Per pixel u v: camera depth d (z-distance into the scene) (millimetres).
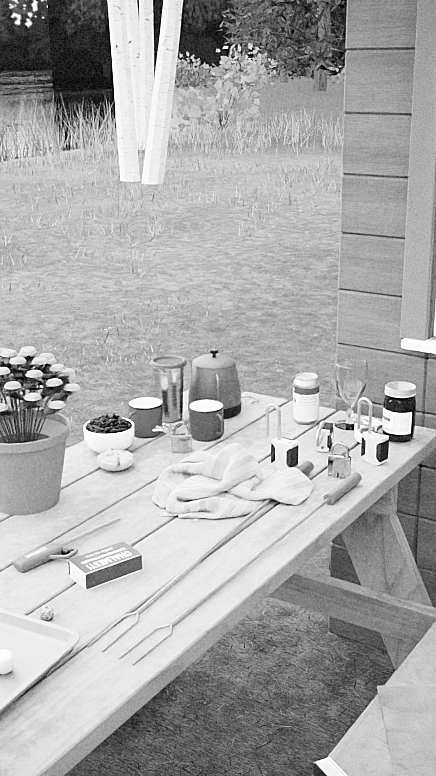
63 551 1859
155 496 2094
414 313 2501
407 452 2336
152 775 2387
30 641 1599
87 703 1451
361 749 1812
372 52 2390
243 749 2471
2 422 2063
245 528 1990
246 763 2423
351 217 2540
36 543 1923
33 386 1964
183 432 2472
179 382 2504
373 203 2496
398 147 2420
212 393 2530
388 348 2586
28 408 1948
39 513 2048
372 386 2643
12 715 1427
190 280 7223
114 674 1518
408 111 2381
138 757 2448
